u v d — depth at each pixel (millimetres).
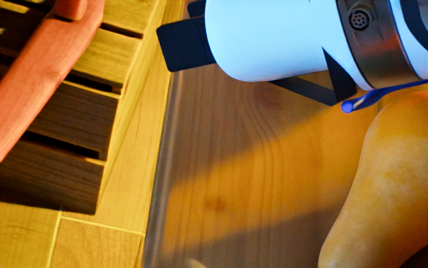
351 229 507
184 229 529
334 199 565
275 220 546
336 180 575
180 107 589
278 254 530
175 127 578
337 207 561
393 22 424
